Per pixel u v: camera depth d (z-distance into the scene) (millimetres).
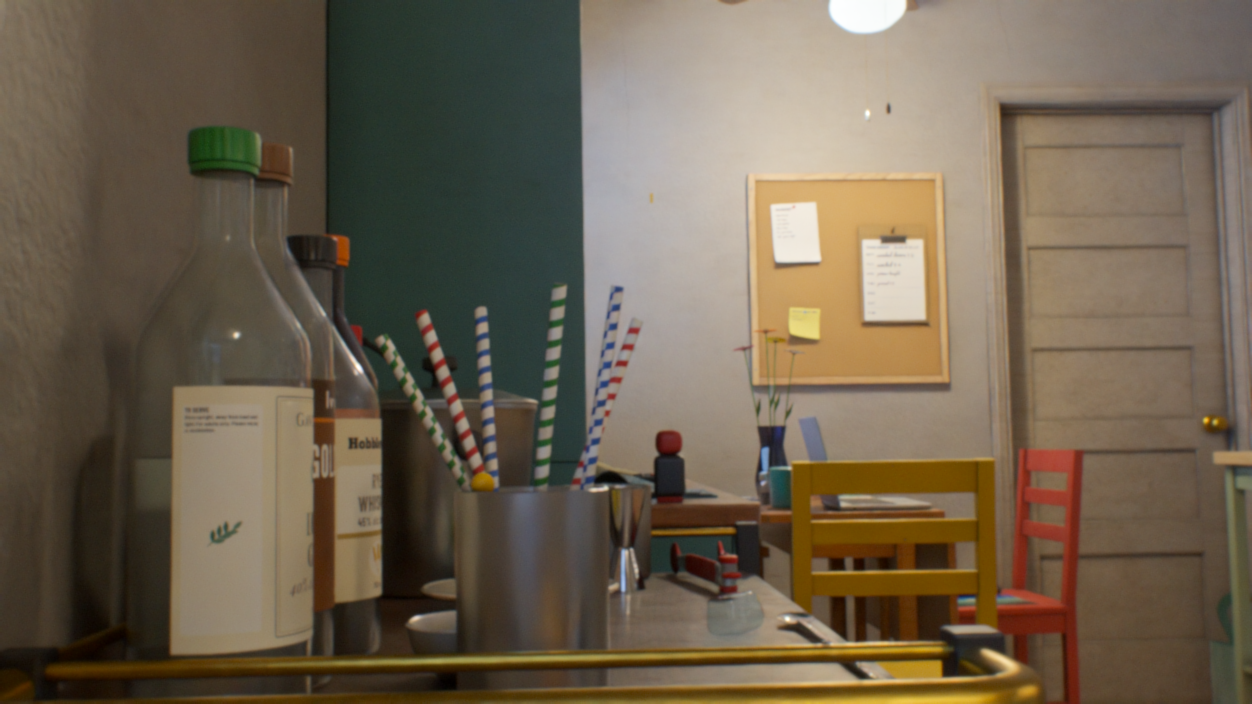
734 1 3873
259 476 556
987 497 2413
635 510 1067
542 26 1344
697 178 4161
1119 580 4240
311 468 590
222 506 547
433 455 1027
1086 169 4342
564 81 1341
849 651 527
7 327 572
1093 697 4197
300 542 574
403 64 1335
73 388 647
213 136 582
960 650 521
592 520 563
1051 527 3598
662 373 4108
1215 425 4226
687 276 4135
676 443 1344
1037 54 4243
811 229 4149
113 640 608
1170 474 4274
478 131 1333
